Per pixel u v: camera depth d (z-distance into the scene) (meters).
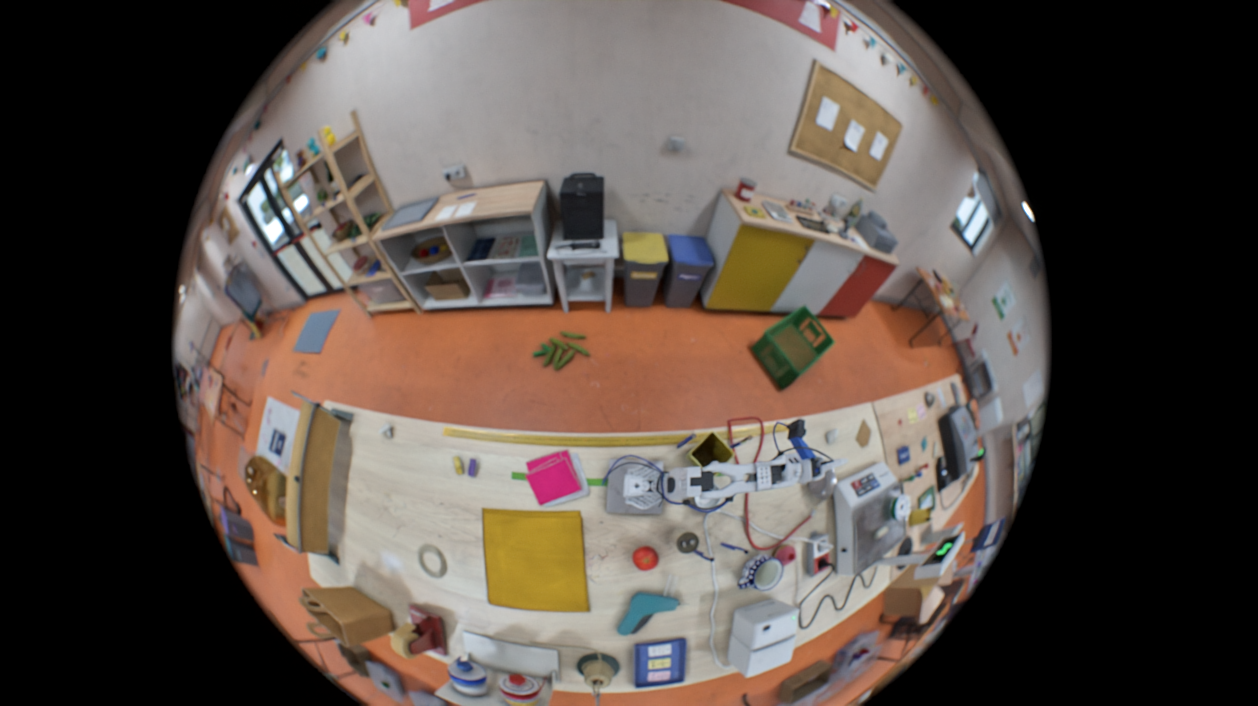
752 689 0.460
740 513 0.562
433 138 1.092
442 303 1.946
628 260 1.633
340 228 1.248
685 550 0.446
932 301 2.193
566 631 0.387
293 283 1.808
